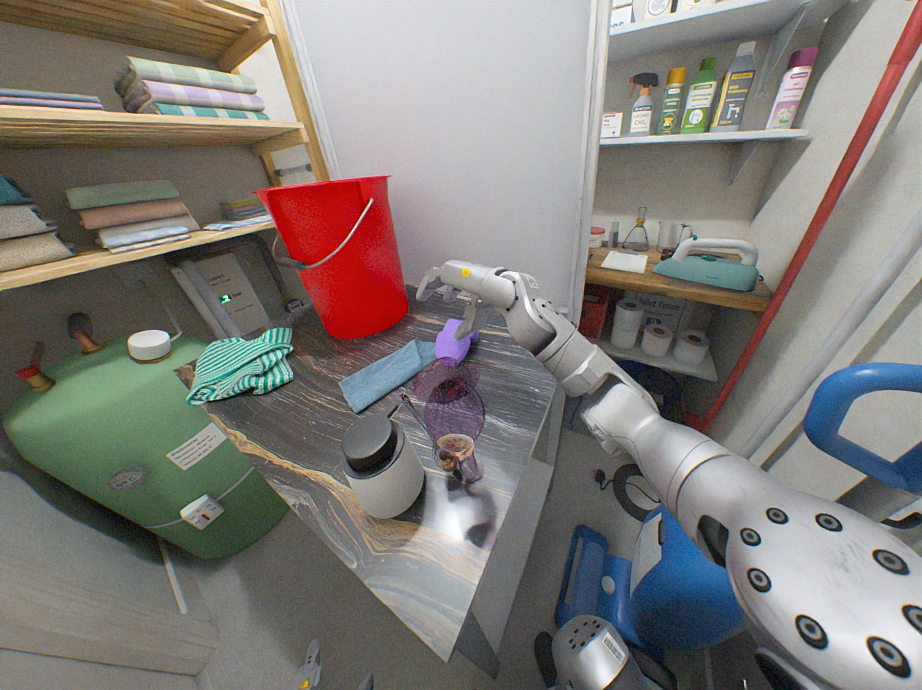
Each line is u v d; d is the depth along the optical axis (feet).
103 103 2.303
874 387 0.722
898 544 0.287
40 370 1.773
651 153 3.244
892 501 0.820
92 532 2.092
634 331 3.522
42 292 2.200
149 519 2.296
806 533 0.333
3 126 1.430
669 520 1.620
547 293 2.199
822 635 0.255
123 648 1.689
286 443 1.274
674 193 3.314
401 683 2.098
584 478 3.609
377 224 1.858
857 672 0.229
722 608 1.230
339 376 1.708
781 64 2.360
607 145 3.017
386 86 1.998
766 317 2.063
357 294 1.907
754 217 2.971
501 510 0.980
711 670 1.848
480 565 0.834
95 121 1.588
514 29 1.451
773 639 0.287
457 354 1.700
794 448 1.664
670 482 0.555
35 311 2.182
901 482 0.792
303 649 2.282
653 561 1.596
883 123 1.433
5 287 1.401
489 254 2.293
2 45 1.818
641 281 2.697
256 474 2.942
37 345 2.133
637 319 3.430
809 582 0.293
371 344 2.014
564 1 1.292
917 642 0.223
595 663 0.954
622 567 2.481
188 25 2.210
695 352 3.179
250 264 3.569
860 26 1.712
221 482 2.601
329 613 2.504
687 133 2.729
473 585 0.789
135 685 1.674
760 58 2.412
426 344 1.951
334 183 1.502
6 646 1.263
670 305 3.624
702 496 0.479
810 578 0.295
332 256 1.719
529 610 2.477
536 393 1.498
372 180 1.684
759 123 2.626
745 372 2.519
